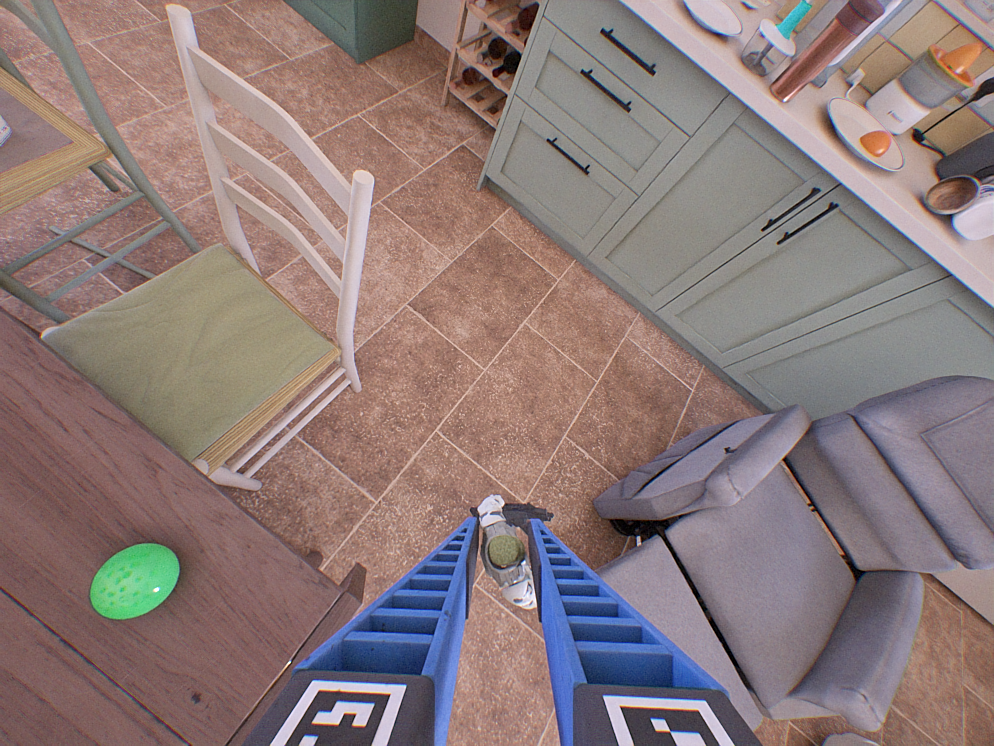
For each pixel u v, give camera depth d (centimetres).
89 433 44.2
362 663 7.7
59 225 120.5
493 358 149.5
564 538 132.2
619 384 163.2
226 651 41.0
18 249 114.7
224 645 41.1
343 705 6.0
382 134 174.9
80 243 118.9
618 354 169.0
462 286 157.5
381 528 116.5
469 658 111.1
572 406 152.3
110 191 129.0
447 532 121.7
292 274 137.5
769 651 93.2
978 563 98.8
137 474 44.2
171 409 69.4
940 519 102.2
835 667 94.8
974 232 94.6
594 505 134.6
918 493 104.3
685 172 123.8
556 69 125.2
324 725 5.6
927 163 112.3
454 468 129.6
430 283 153.4
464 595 11.6
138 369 70.1
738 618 94.5
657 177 129.7
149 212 130.3
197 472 46.2
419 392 135.7
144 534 42.5
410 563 115.5
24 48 138.3
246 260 88.7
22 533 39.6
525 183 162.7
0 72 86.9
